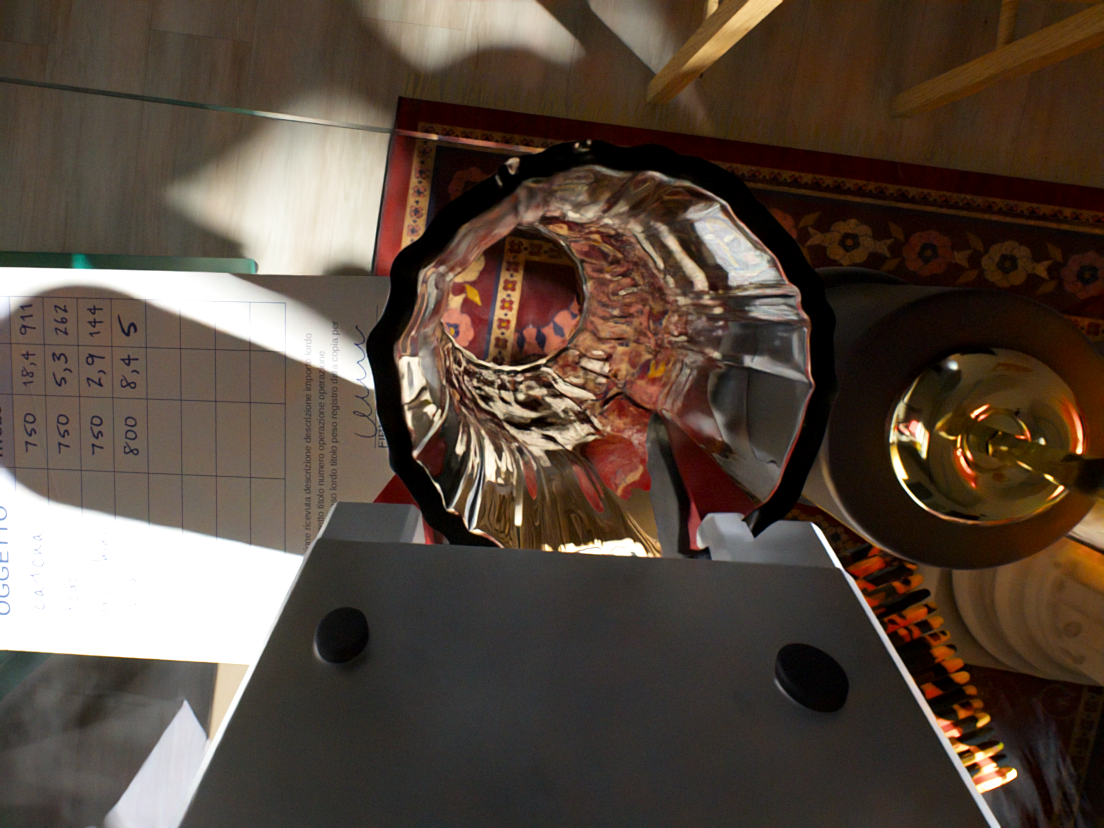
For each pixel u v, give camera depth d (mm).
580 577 70
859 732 52
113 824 1162
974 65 811
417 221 1037
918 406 189
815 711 54
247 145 1051
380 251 1045
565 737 54
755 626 62
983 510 187
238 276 293
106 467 304
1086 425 184
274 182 1053
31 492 308
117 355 299
